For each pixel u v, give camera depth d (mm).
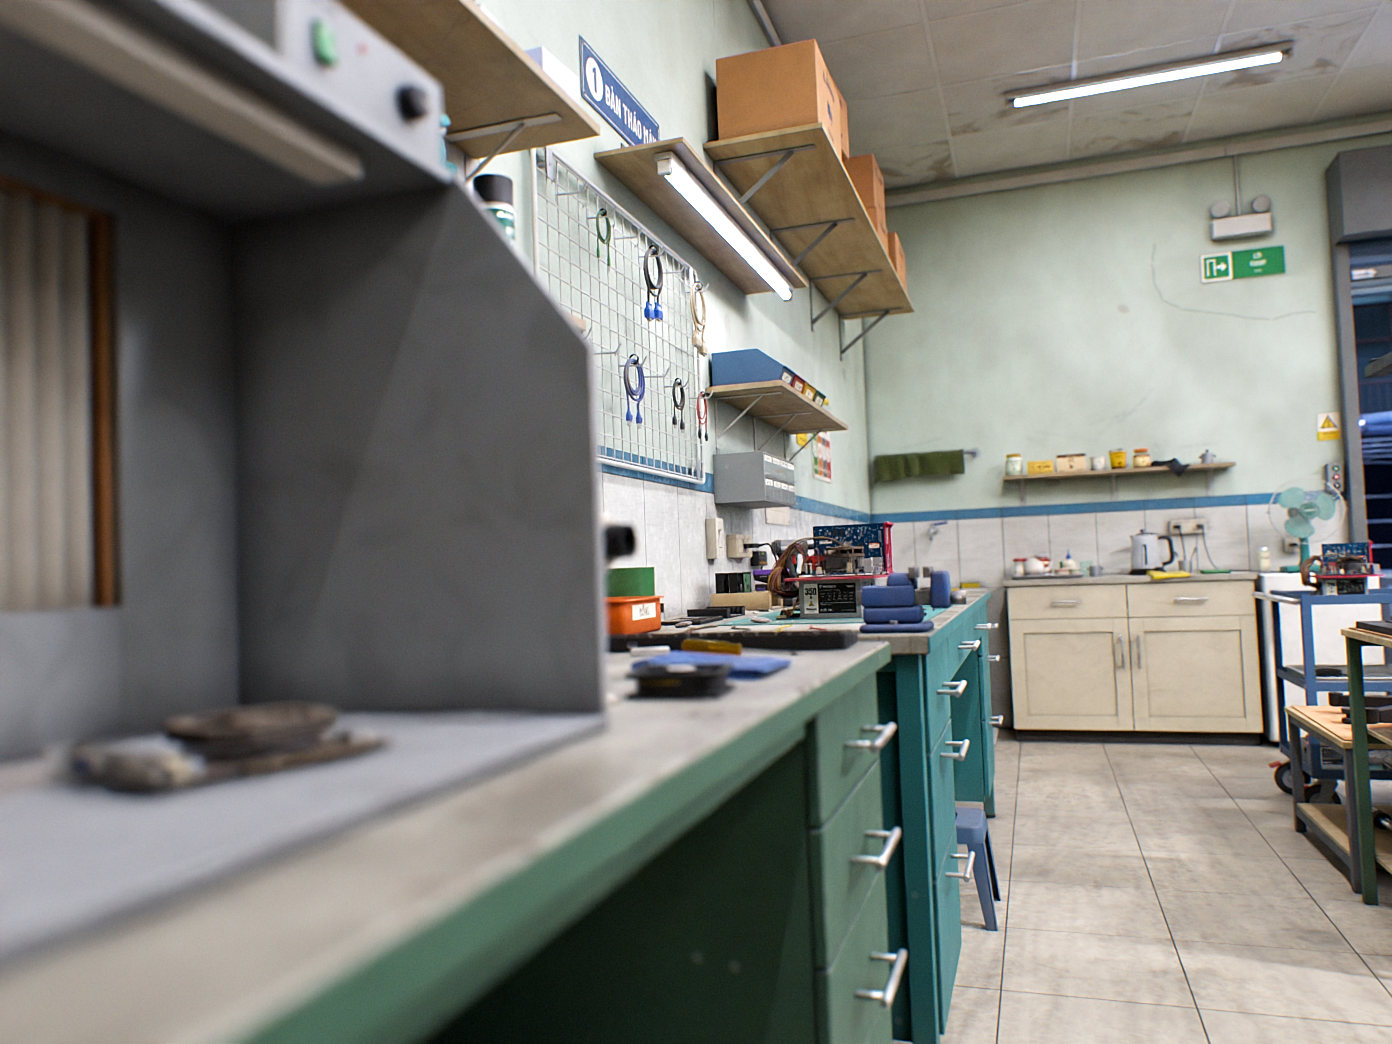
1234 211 5387
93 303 788
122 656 773
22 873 396
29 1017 290
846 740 1234
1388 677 3467
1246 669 4888
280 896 393
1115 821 3620
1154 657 5028
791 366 4148
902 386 5927
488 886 410
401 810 526
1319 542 5216
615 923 1151
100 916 357
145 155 749
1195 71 4541
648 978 1136
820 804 1082
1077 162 5649
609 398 2326
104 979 316
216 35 591
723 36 3409
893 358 5948
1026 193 5733
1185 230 5462
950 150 5449
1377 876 2915
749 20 3763
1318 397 5236
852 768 1263
